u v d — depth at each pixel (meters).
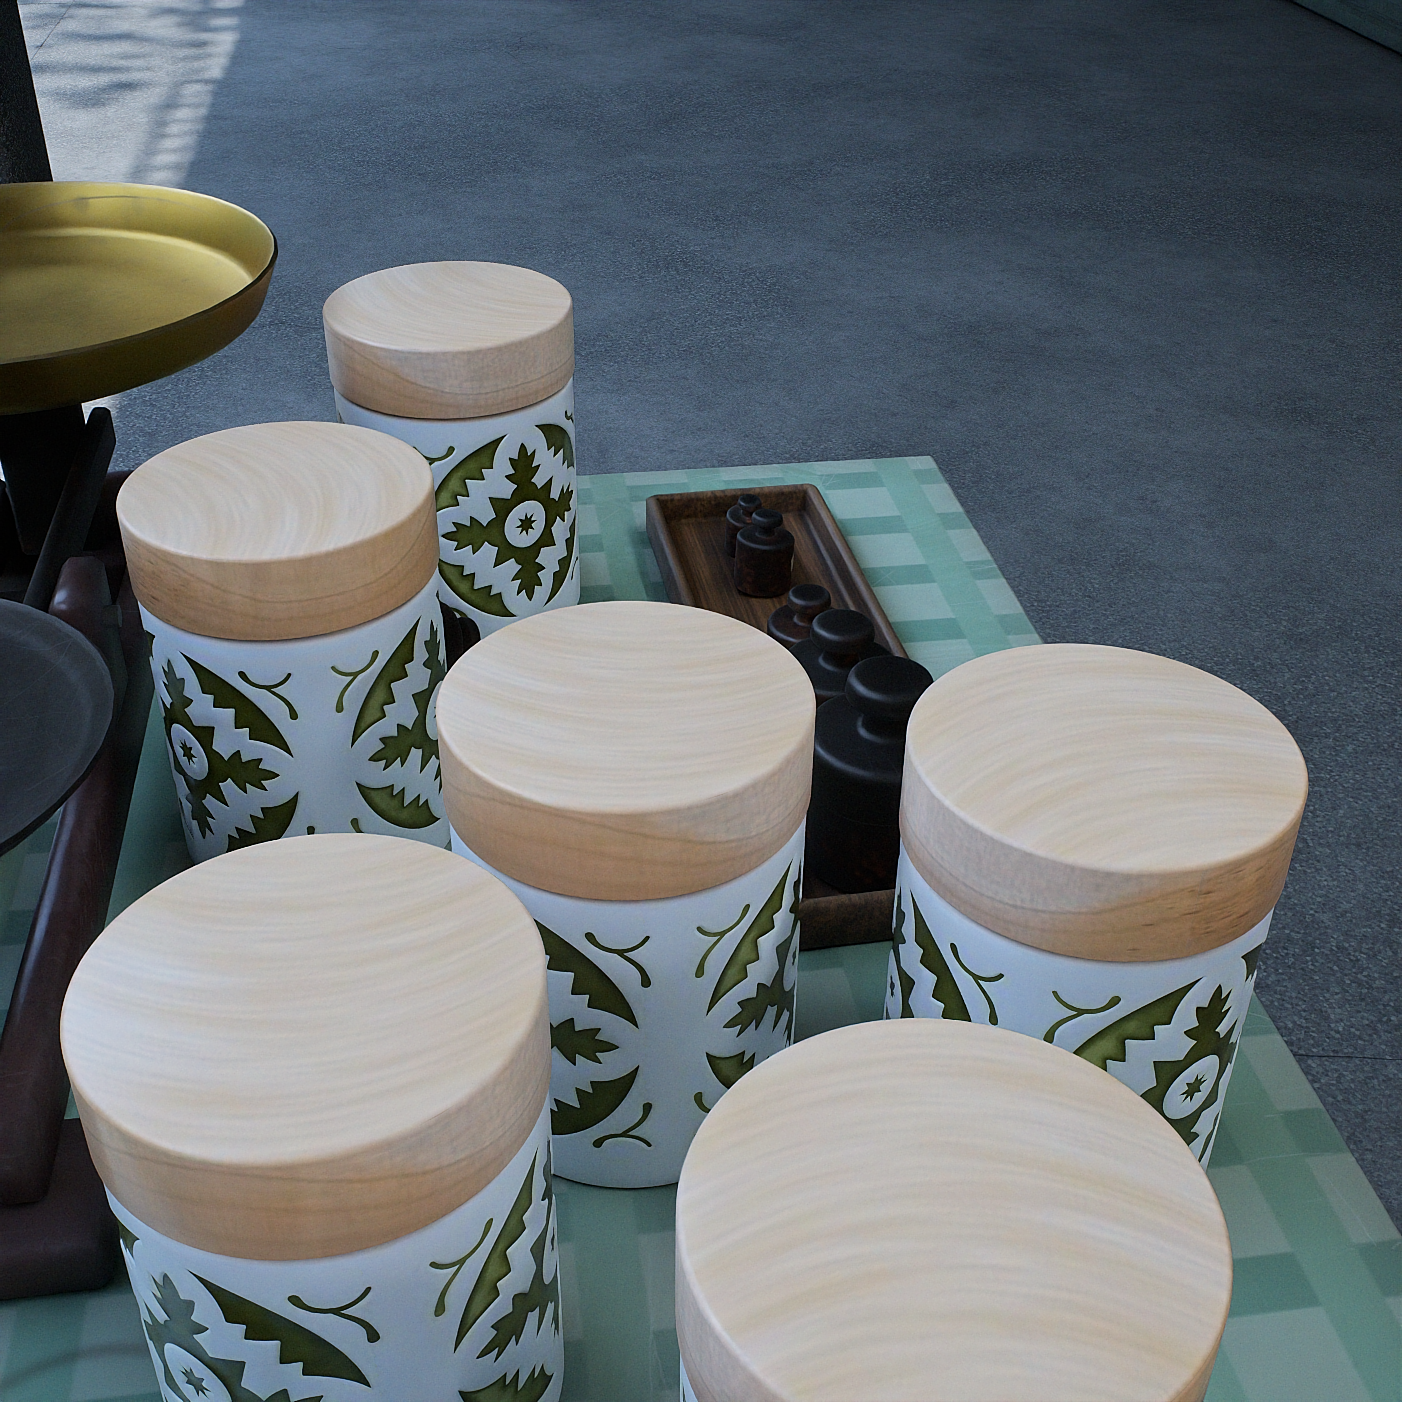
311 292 3.277
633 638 0.481
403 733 0.578
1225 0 5.602
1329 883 1.832
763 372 2.976
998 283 3.359
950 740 0.441
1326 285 3.370
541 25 5.191
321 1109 0.334
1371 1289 0.468
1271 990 1.692
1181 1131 0.461
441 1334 0.368
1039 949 0.420
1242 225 3.674
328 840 0.404
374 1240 0.341
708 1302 0.297
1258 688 2.150
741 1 5.508
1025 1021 0.433
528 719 0.447
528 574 0.726
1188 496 2.595
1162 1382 0.285
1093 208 3.761
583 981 0.450
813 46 5.002
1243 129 4.307
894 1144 0.328
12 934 0.582
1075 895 0.405
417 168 3.954
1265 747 0.440
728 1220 0.312
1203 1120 0.465
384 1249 0.345
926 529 0.835
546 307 0.695
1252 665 2.195
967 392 2.913
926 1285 0.301
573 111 4.380
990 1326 0.294
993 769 0.430
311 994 0.360
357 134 4.183
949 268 3.428
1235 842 0.407
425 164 3.981
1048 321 3.192
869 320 3.187
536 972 0.367
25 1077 0.460
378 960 0.369
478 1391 0.388
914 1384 0.284
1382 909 1.797
